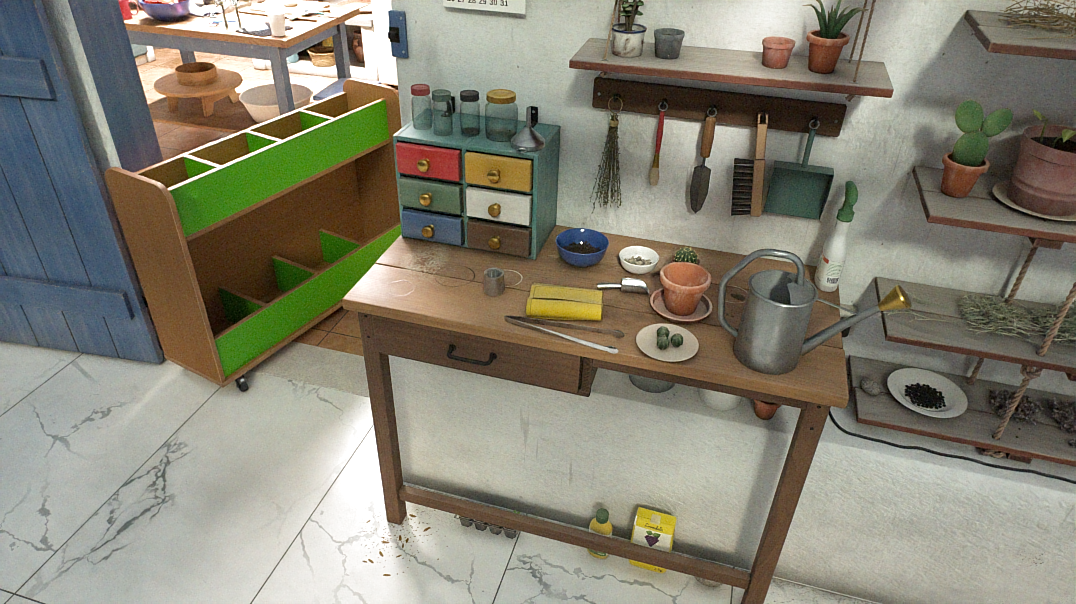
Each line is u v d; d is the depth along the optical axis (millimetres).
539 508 2120
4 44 2031
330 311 2830
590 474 1982
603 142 1792
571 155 1836
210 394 2544
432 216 1789
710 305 1616
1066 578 1710
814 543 1879
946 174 1463
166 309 2404
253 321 2515
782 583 1972
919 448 1701
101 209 2296
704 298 1644
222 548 2024
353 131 2745
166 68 5562
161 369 2648
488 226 1757
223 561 1990
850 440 1725
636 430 1847
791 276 1414
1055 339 1542
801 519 1847
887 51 1506
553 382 1607
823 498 1789
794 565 1944
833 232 1659
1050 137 1445
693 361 1479
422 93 1699
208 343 2369
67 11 2044
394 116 2866
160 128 4560
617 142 1734
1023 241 1633
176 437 2370
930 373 1818
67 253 2428
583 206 1904
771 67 1469
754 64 1492
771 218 1775
